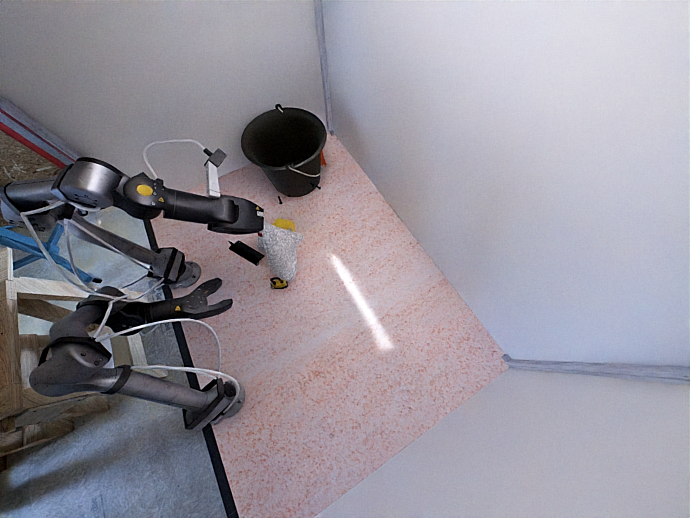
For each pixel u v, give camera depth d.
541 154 0.414
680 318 0.354
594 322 0.476
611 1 0.273
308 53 0.885
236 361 0.805
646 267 0.361
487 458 0.476
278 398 0.762
